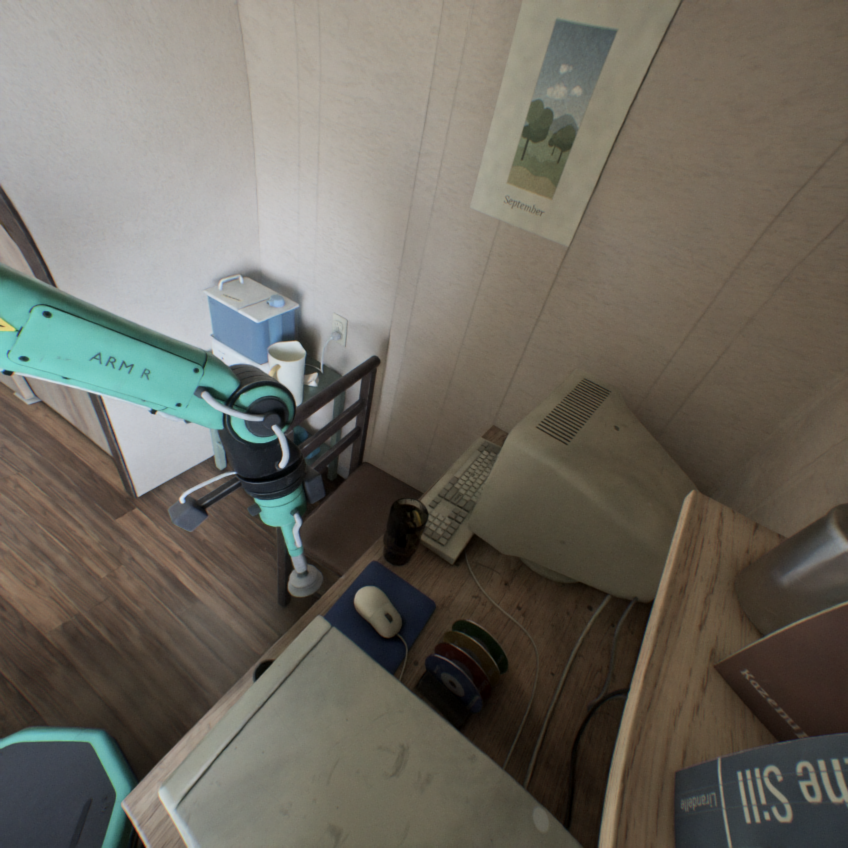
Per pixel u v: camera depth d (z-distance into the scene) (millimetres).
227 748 403
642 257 996
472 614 934
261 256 1700
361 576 942
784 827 225
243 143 1433
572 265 1084
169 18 1185
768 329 935
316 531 1336
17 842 1002
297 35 1214
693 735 315
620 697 726
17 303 283
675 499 875
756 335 950
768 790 236
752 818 238
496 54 978
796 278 880
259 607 1603
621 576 885
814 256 857
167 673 1408
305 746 413
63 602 1507
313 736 420
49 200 1145
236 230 1565
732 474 1107
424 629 891
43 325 292
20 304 283
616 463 858
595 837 721
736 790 250
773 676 318
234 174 1458
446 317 1356
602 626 975
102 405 1498
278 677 449
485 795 414
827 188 820
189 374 360
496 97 1011
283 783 393
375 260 1407
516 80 974
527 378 1298
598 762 787
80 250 1231
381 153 1227
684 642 364
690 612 386
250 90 1375
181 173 1330
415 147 1166
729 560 439
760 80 810
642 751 300
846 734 218
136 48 1157
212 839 368
